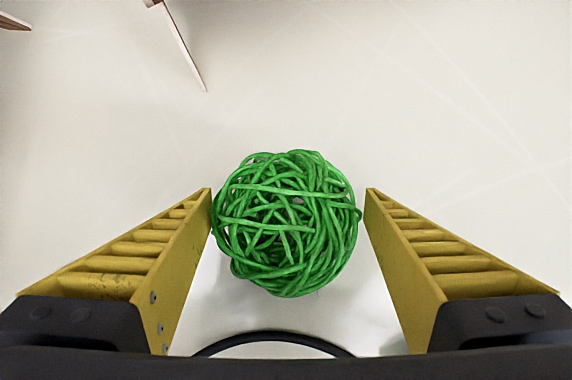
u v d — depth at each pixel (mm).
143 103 207
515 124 205
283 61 211
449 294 86
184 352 185
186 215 127
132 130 204
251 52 212
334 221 136
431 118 206
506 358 53
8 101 208
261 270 158
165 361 53
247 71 210
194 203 136
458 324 69
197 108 206
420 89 209
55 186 199
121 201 198
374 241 139
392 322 187
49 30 216
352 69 210
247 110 206
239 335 182
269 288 153
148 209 197
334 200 147
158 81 209
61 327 65
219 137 204
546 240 194
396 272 109
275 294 152
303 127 205
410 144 203
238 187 137
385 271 122
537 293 80
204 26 215
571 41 216
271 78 209
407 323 97
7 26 212
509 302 74
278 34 214
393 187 199
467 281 85
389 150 202
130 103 207
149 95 208
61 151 203
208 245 194
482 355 54
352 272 192
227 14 217
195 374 51
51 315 68
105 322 68
